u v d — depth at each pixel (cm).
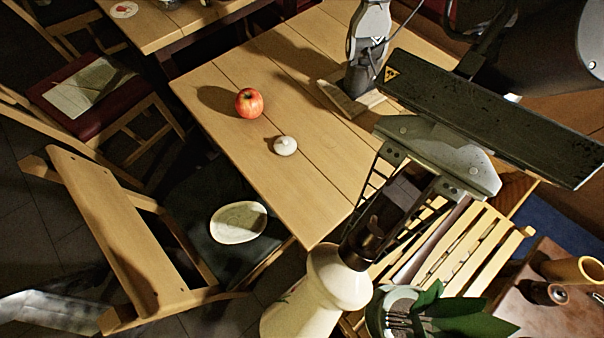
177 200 80.1
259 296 107.7
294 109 64.2
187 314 104.8
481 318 39.5
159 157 138.0
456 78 14.3
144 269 42.6
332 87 65.5
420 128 20.4
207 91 66.8
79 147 93.0
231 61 71.9
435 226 76.0
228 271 70.7
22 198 127.4
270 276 111.2
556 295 71.2
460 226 76.0
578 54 12.6
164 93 150.9
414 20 122.0
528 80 15.7
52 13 122.2
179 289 46.9
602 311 76.5
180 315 104.6
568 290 78.9
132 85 101.9
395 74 15.6
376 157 21.7
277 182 55.1
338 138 60.3
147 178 132.4
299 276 111.2
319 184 54.9
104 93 99.6
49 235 119.2
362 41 51.8
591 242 112.9
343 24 79.5
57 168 46.5
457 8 21.4
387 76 15.8
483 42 14.5
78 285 98.7
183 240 78.4
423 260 71.0
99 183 52.3
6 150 139.8
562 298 70.8
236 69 70.5
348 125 62.0
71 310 80.0
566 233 114.6
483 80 18.3
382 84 16.0
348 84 62.4
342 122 62.7
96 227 41.6
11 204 126.0
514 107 13.4
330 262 21.3
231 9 85.3
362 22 48.9
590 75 12.9
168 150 140.0
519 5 16.4
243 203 78.6
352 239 21.7
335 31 77.8
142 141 119.4
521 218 118.1
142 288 38.6
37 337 101.4
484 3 18.5
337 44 75.2
